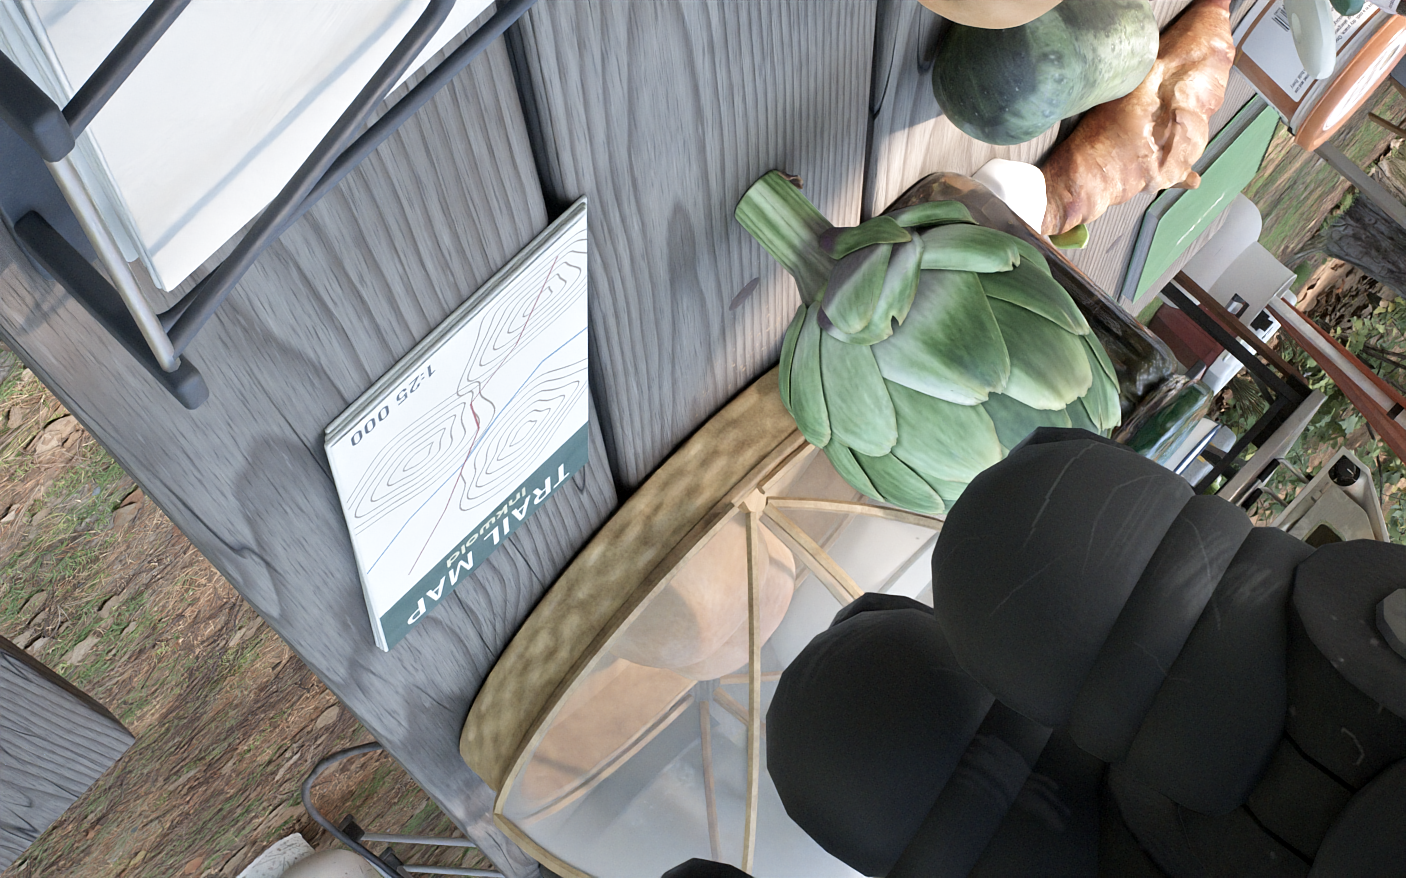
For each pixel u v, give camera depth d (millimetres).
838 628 145
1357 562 127
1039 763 139
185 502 709
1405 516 13864
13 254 534
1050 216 1273
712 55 785
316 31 507
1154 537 125
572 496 1034
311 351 702
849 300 868
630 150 789
